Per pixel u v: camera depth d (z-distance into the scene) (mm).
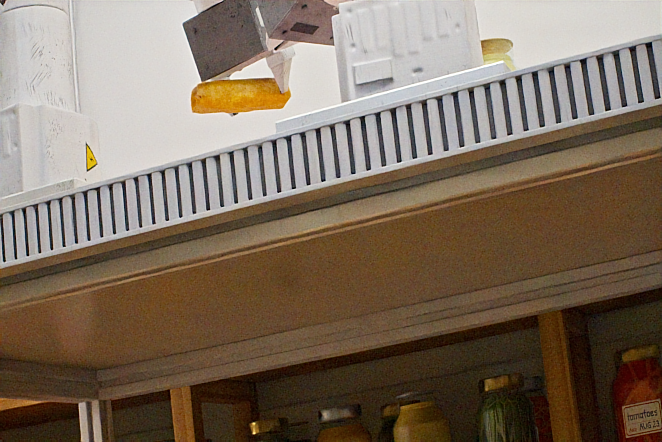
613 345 2100
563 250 1546
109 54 2046
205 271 1326
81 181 1101
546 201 1255
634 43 895
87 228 1036
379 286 1585
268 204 987
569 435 1815
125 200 1027
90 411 1935
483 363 2173
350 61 1030
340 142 965
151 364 1898
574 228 1418
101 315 1482
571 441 1812
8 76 1201
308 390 2276
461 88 936
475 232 1350
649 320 2085
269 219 1031
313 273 1431
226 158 996
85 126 1201
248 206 984
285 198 977
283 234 1015
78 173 1179
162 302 1461
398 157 951
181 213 1007
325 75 1910
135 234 1015
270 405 2298
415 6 1029
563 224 1385
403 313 1773
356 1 1037
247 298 1521
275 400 2296
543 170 949
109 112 2032
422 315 1772
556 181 973
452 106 938
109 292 1355
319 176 968
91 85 2051
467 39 1019
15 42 1203
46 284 1086
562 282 1701
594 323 2116
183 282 1365
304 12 1327
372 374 2239
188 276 1337
